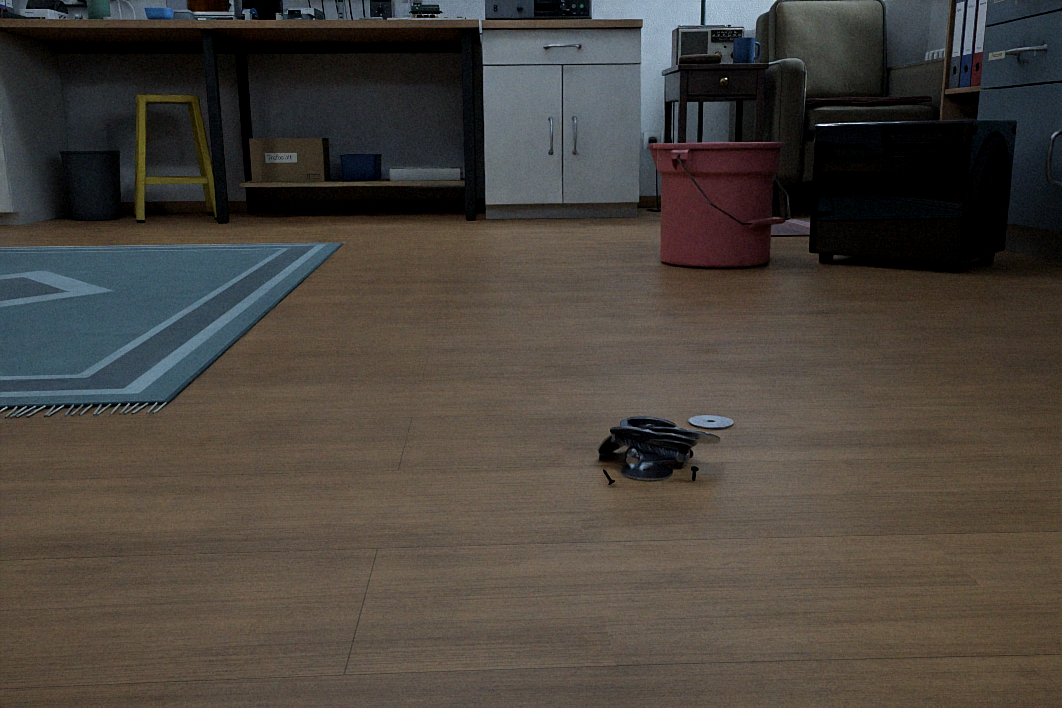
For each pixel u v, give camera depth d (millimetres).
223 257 2766
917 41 4518
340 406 1225
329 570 759
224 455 1040
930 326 1693
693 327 1708
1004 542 800
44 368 1428
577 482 946
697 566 759
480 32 4426
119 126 4445
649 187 4602
